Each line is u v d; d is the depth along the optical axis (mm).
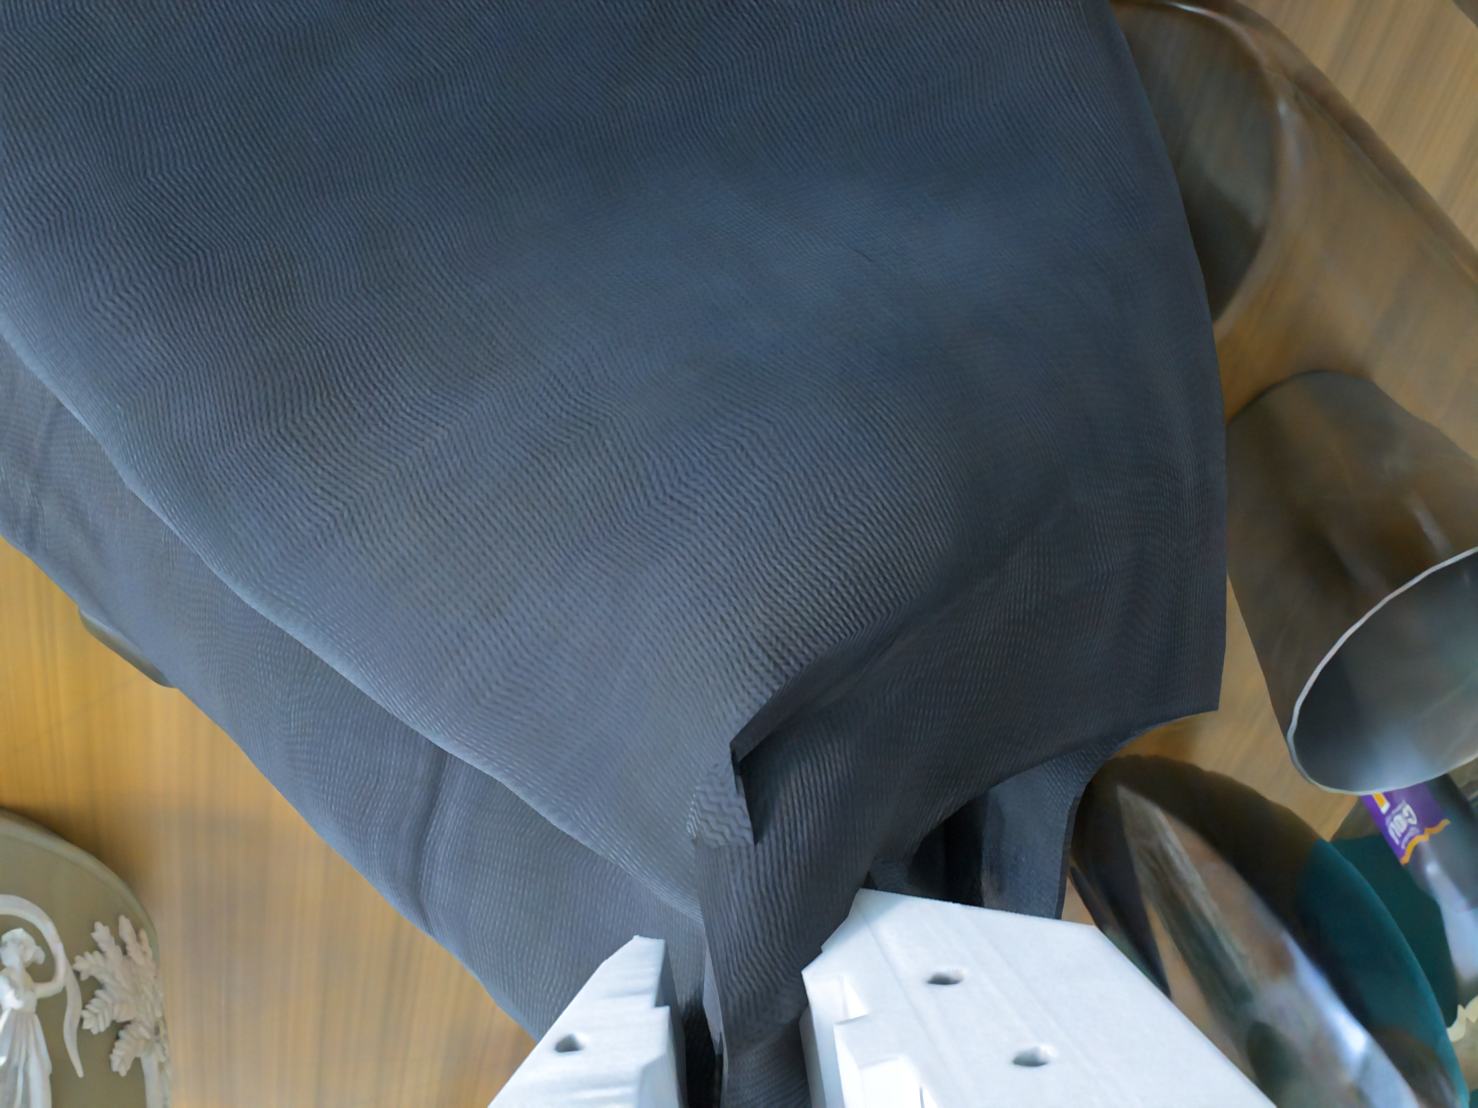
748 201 135
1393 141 240
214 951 295
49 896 243
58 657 237
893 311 122
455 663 109
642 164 137
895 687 109
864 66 142
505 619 108
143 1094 242
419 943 310
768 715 102
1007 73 143
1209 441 134
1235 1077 81
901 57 142
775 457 109
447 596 110
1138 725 127
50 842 249
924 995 94
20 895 239
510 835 128
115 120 125
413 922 134
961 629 111
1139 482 124
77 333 120
